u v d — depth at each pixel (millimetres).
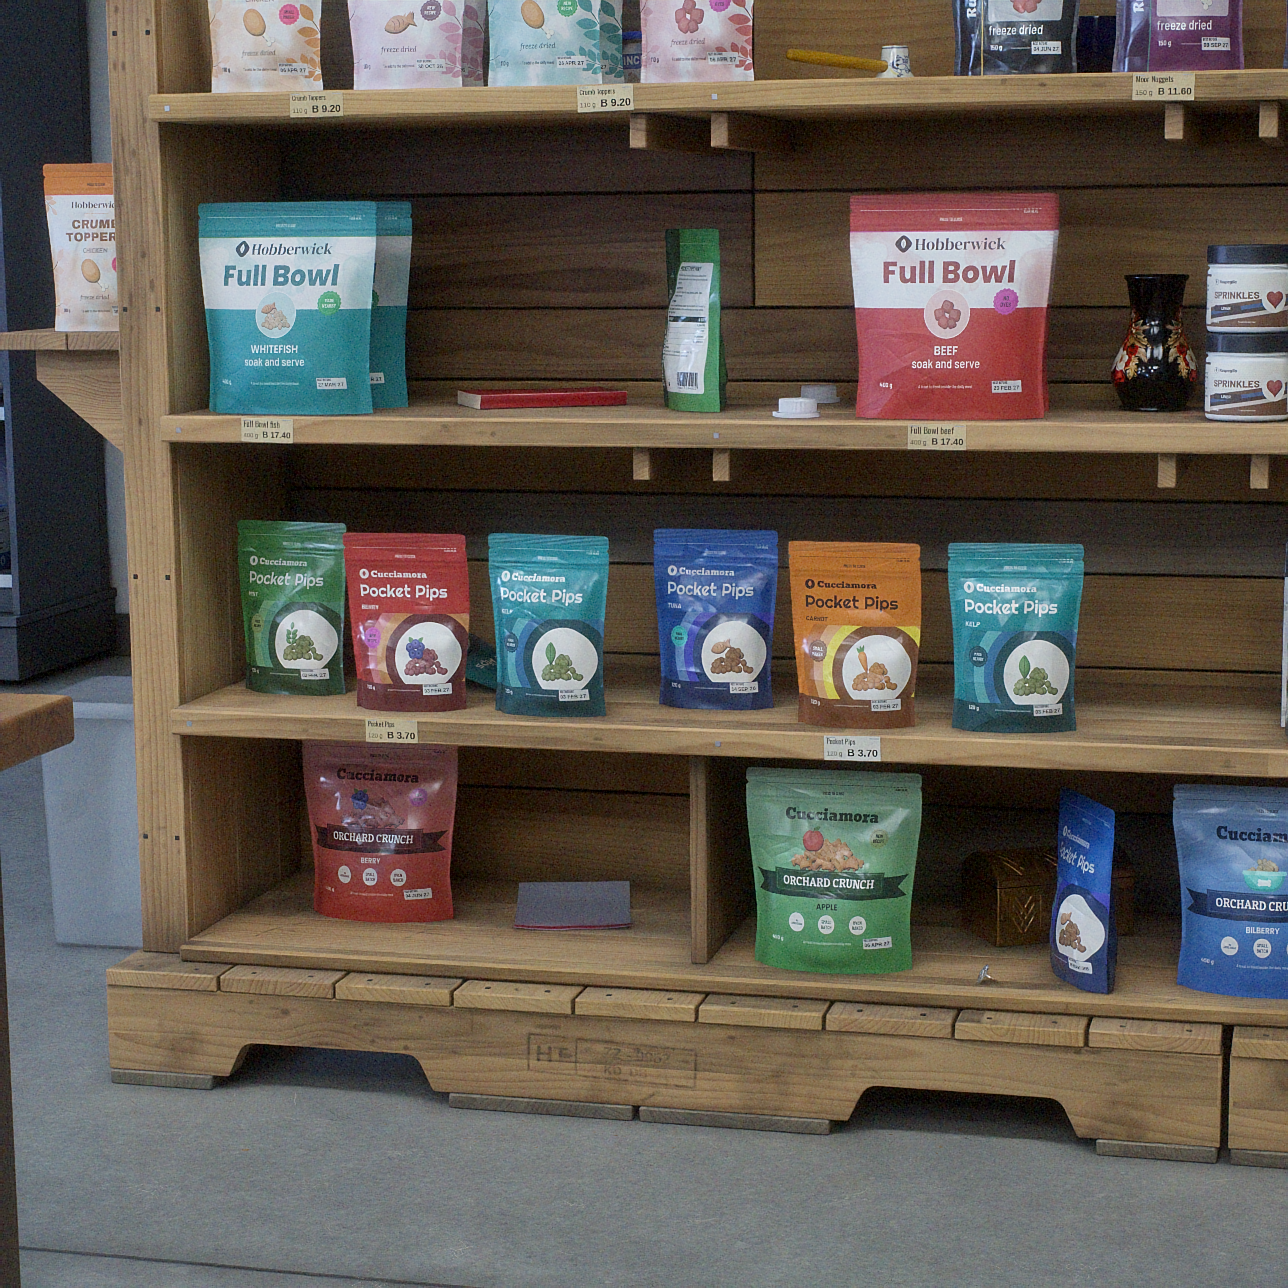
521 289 3403
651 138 2977
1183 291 3036
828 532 3356
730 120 2944
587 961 3132
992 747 2942
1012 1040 2935
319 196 3485
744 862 3296
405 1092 3170
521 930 3274
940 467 3309
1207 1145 2906
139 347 3149
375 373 3210
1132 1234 2704
